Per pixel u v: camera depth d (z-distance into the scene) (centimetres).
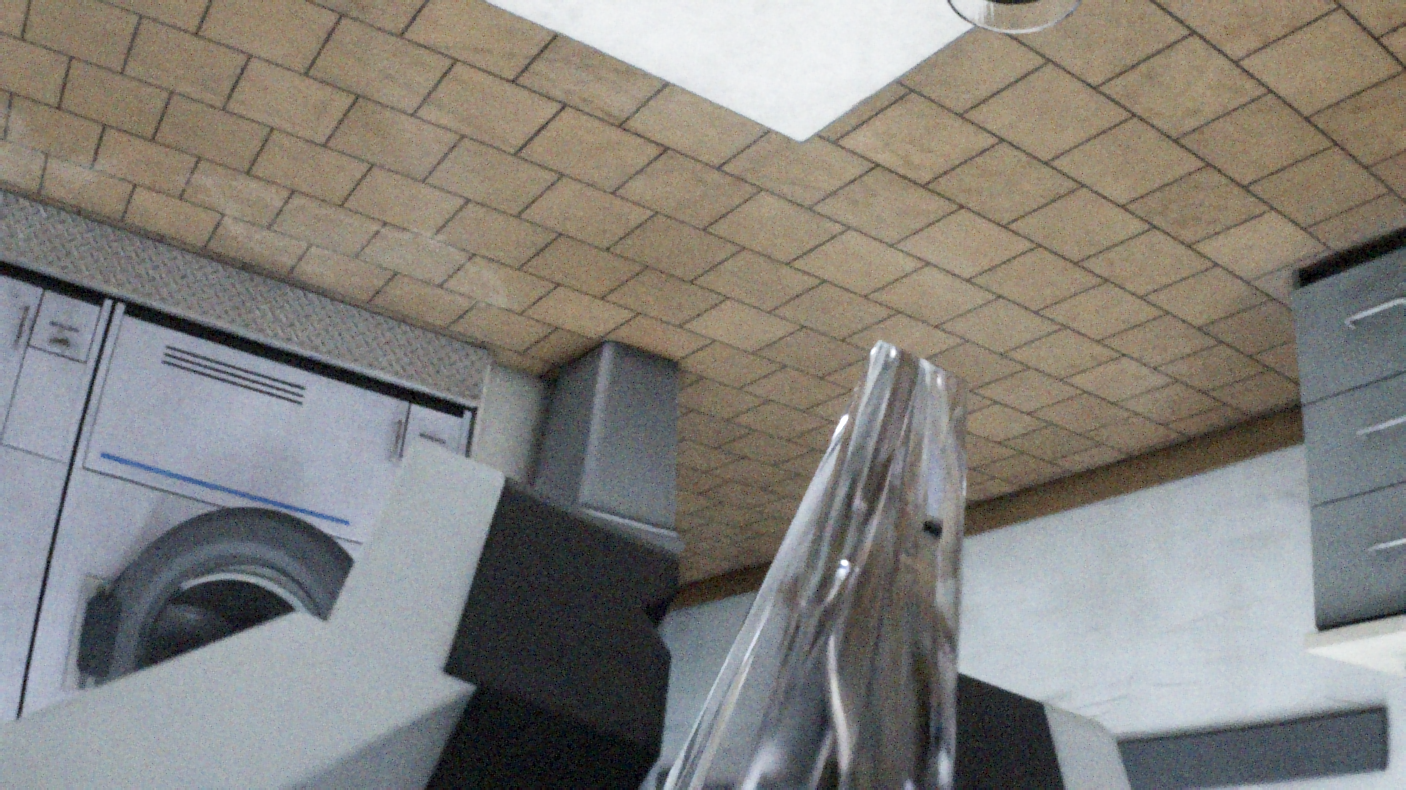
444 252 260.5
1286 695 269.4
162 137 224.8
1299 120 186.0
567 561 5.7
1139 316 256.0
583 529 6.0
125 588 236.6
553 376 318.7
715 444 354.1
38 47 197.8
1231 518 298.7
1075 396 298.3
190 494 257.9
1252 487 295.7
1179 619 303.8
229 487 263.3
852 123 203.8
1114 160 204.4
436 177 232.2
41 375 245.7
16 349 243.1
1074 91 188.3
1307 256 224.5
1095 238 228.9
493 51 194.2
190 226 258.5
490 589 5.3
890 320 270.4
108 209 253.7
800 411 324.7
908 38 51.3
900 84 192.4
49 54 199.8
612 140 215.6
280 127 219.4
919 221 230.7
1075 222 224.5
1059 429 319.1
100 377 253.1
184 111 215.9
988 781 5.8
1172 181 207.8
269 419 272.5
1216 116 188.8
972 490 370.5
